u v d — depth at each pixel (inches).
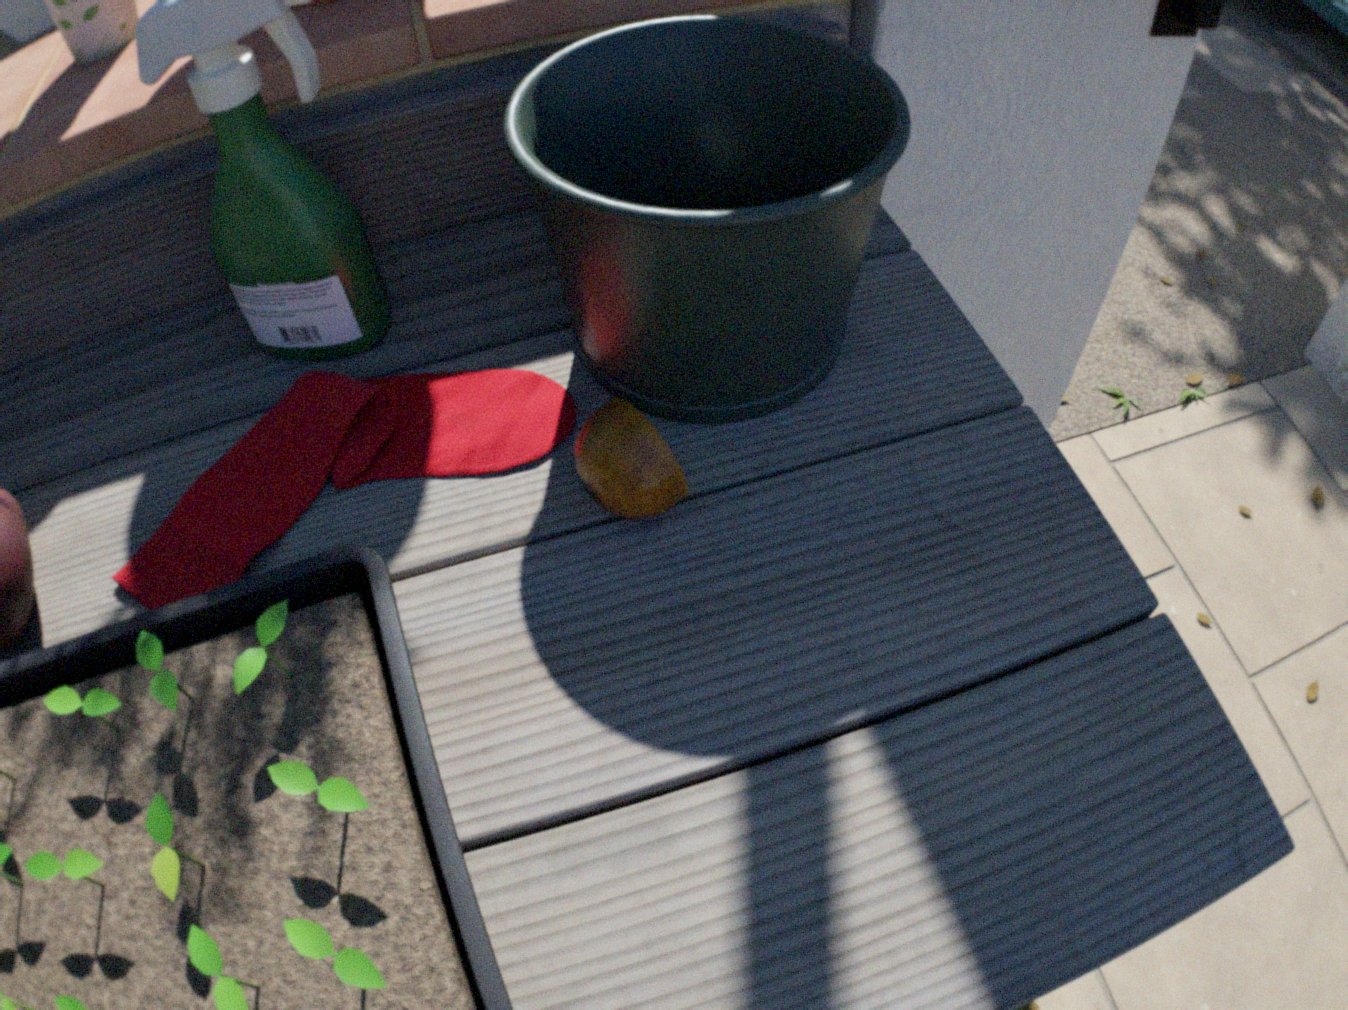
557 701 14.50
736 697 14.52
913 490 16.85
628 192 19.19
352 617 13.61
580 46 16.16
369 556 13.79
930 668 14.75
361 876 11.27
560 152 16.94
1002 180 26.29
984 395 18.22
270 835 11.55
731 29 16.84
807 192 18.82
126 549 16.21
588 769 13.83
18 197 16.30
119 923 10.56
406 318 19.71
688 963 12.08
